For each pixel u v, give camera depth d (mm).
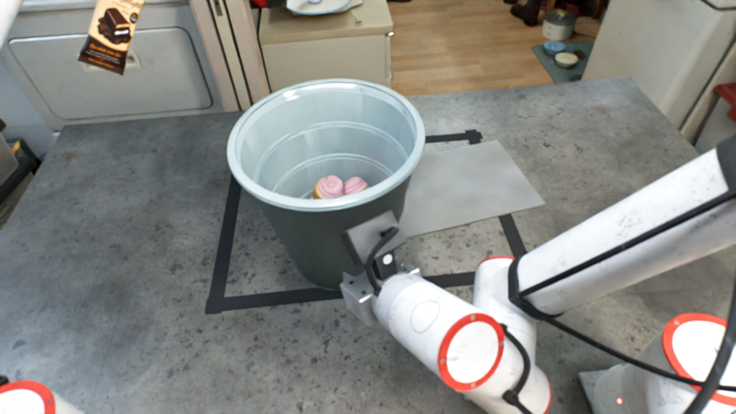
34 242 1019
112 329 863
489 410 503
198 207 1070
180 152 1212
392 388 763
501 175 1093
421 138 706
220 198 1087
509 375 476
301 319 858
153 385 786
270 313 870
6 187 1562
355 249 539
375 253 519
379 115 839
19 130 2231
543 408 505
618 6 2033
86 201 1100
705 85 1746
